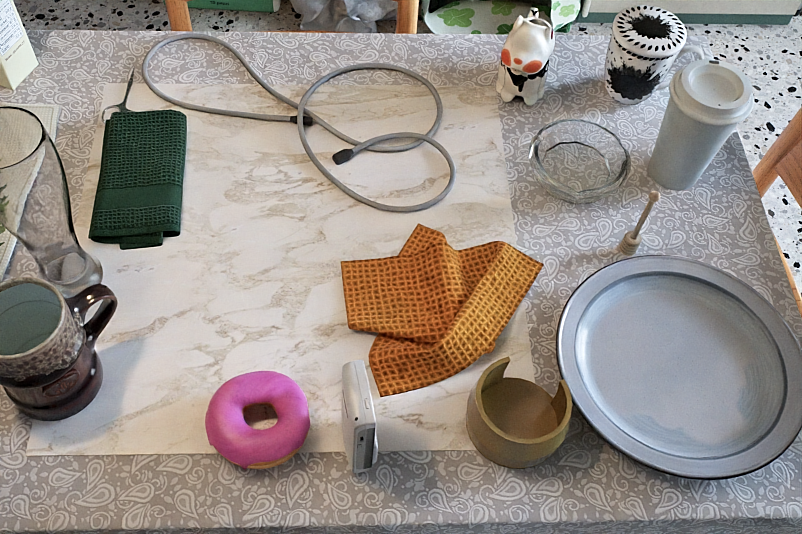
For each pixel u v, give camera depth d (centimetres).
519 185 107.3
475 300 94.3
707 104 94.5
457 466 86.6
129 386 89.9
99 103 112.3
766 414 89.5
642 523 84.7
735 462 85.0
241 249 100.1
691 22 240.3
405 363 91.1
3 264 96.3
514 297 97.3
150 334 93.4
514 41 106.6
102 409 88.4
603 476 86.6
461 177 107.3
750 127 219.6
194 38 119.3
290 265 99.1
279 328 94.4
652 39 106.3
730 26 240.9
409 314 94.9
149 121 107.8
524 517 83.8
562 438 84.3
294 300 96.5
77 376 84.1
